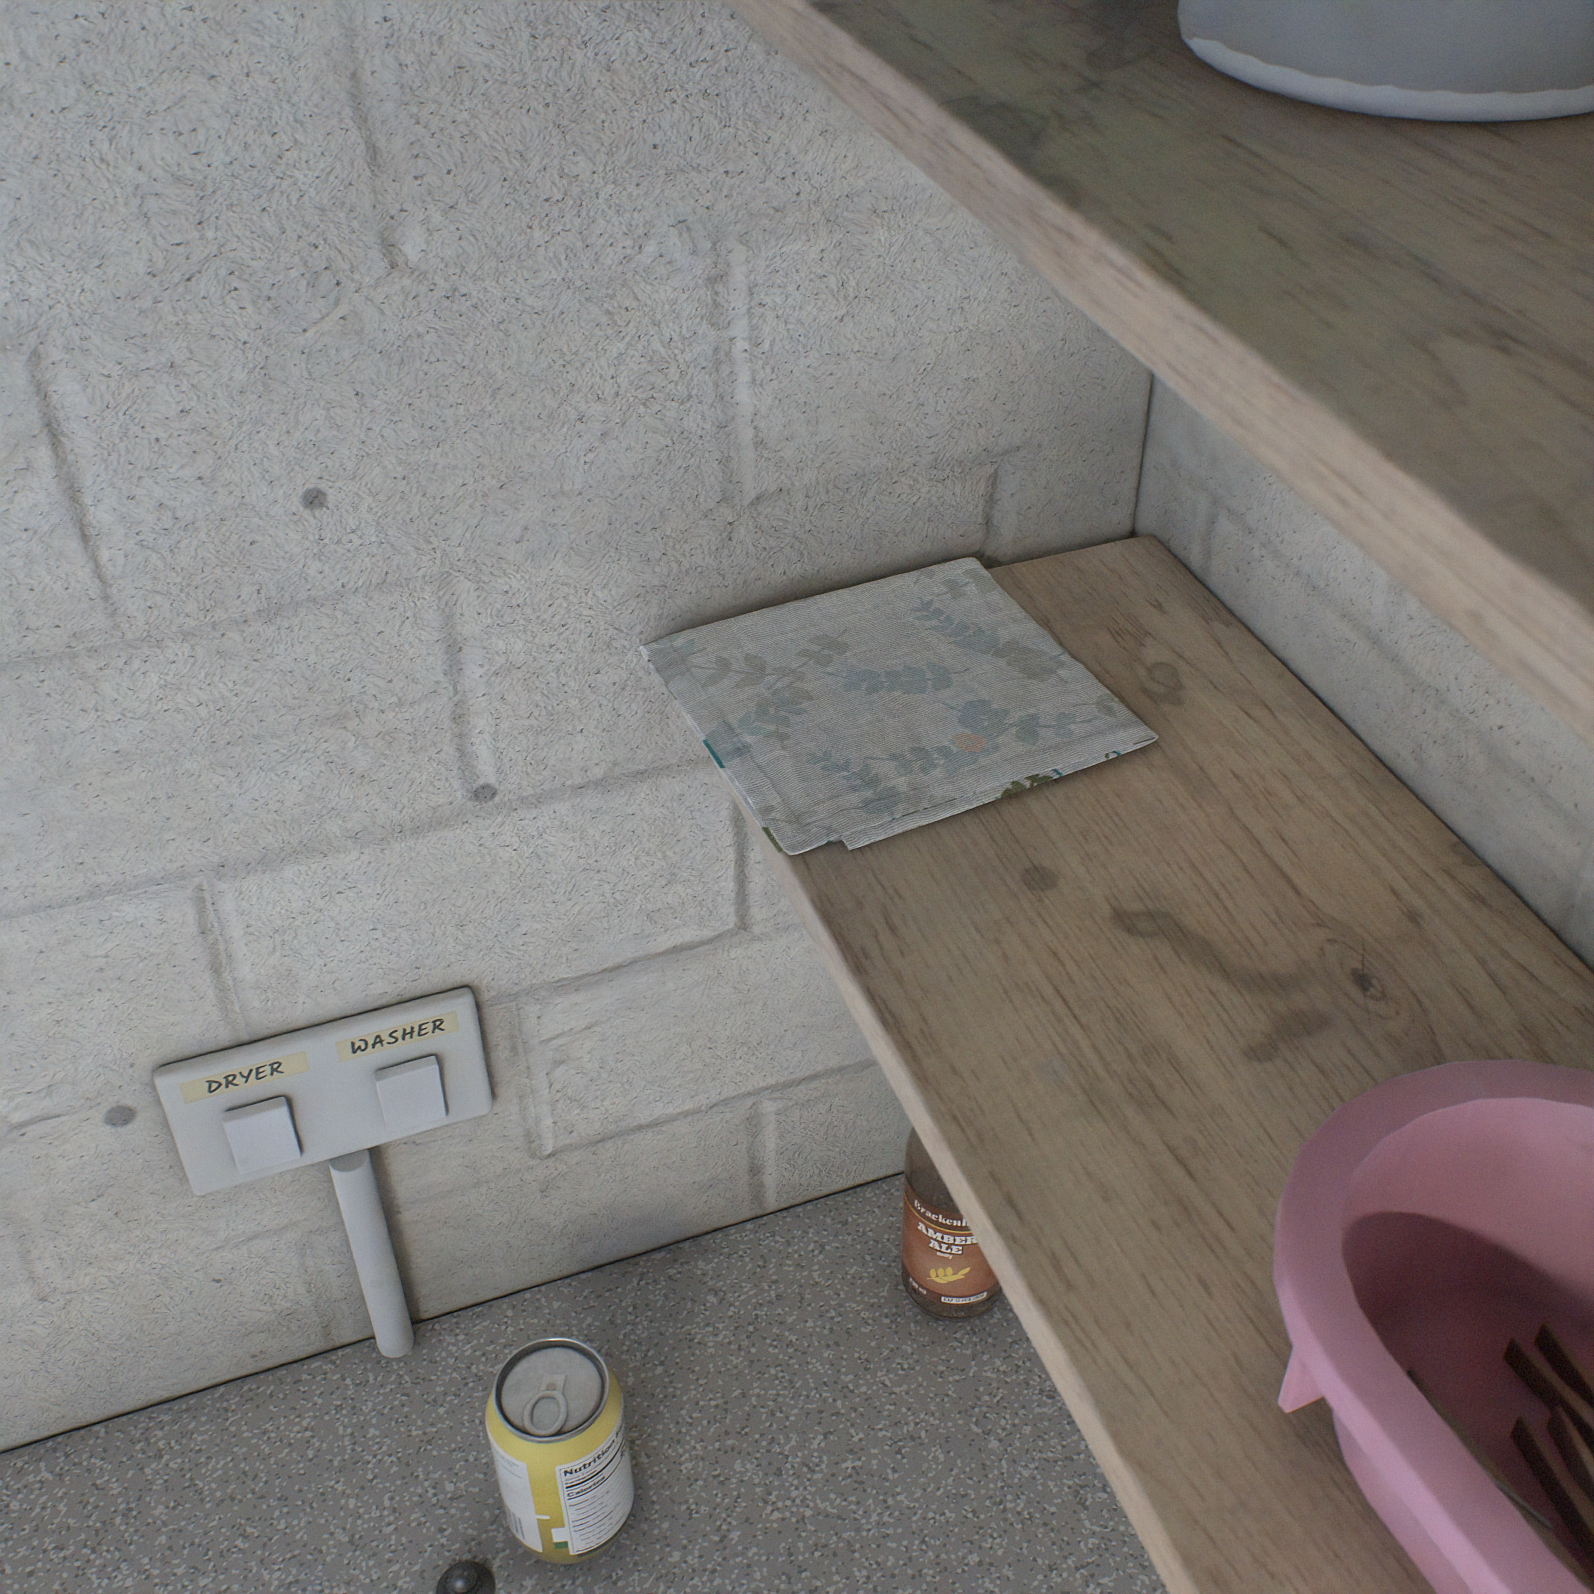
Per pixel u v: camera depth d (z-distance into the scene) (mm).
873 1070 1039
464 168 650
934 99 402
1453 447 279
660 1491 943
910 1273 1011
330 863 813
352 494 710
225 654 732
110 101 596
